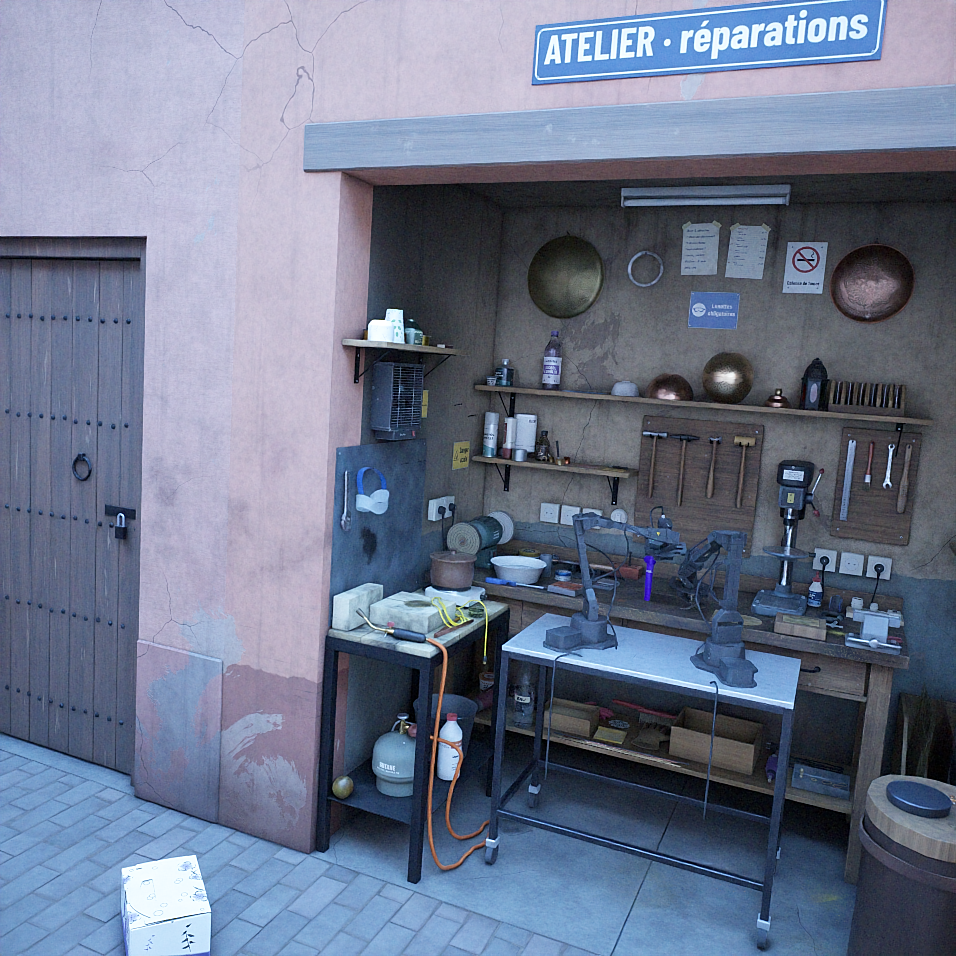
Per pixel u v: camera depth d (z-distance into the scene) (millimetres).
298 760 2955
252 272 2863
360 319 2895
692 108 2241
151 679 3185
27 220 3263
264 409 2890
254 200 2835
